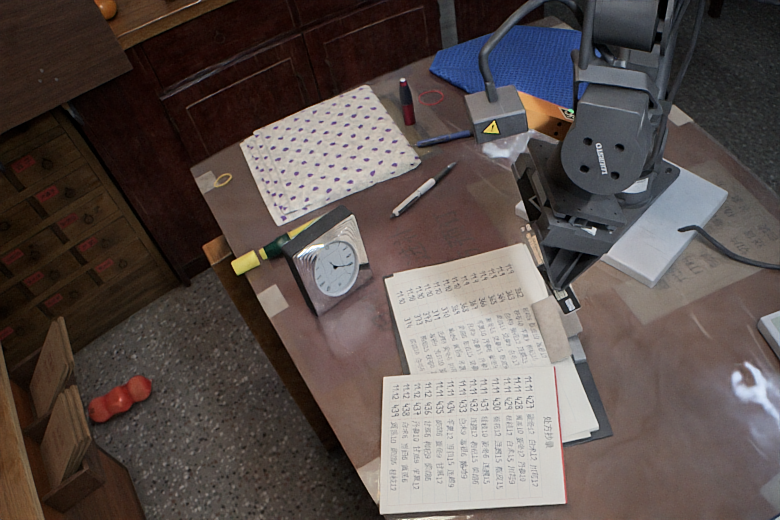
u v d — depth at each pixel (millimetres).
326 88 1675
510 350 785
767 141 2241
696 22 585
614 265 830
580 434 747
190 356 1930
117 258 1771
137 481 1793
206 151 1620
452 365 778
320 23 1491
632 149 421
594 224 562
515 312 803
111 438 1842
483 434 745
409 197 868
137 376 1827
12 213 1429
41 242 1547
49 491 1215
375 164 884
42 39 1097
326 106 938
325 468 1799
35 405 1289
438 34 1711
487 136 465
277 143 910
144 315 1992
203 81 1432
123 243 1742
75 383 1325
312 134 914
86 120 1342
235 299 1144
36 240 1532
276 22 1425
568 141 428
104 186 1546
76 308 1811
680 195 858
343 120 923
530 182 580
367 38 1595
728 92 2343
